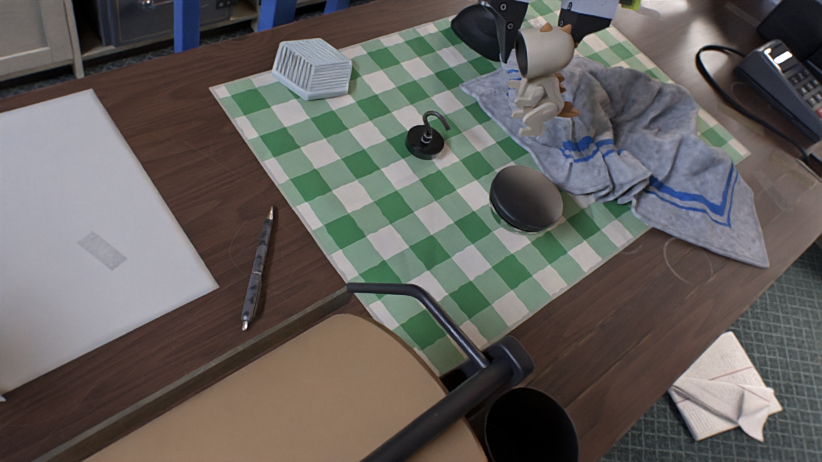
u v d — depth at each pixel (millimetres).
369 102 792
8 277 547
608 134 823
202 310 580
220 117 712
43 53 1697
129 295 568
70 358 524
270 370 376
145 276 582
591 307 710
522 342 658
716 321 751
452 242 705
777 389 1934
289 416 339
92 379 520
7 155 611
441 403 338
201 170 665
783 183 944
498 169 789
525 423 562
